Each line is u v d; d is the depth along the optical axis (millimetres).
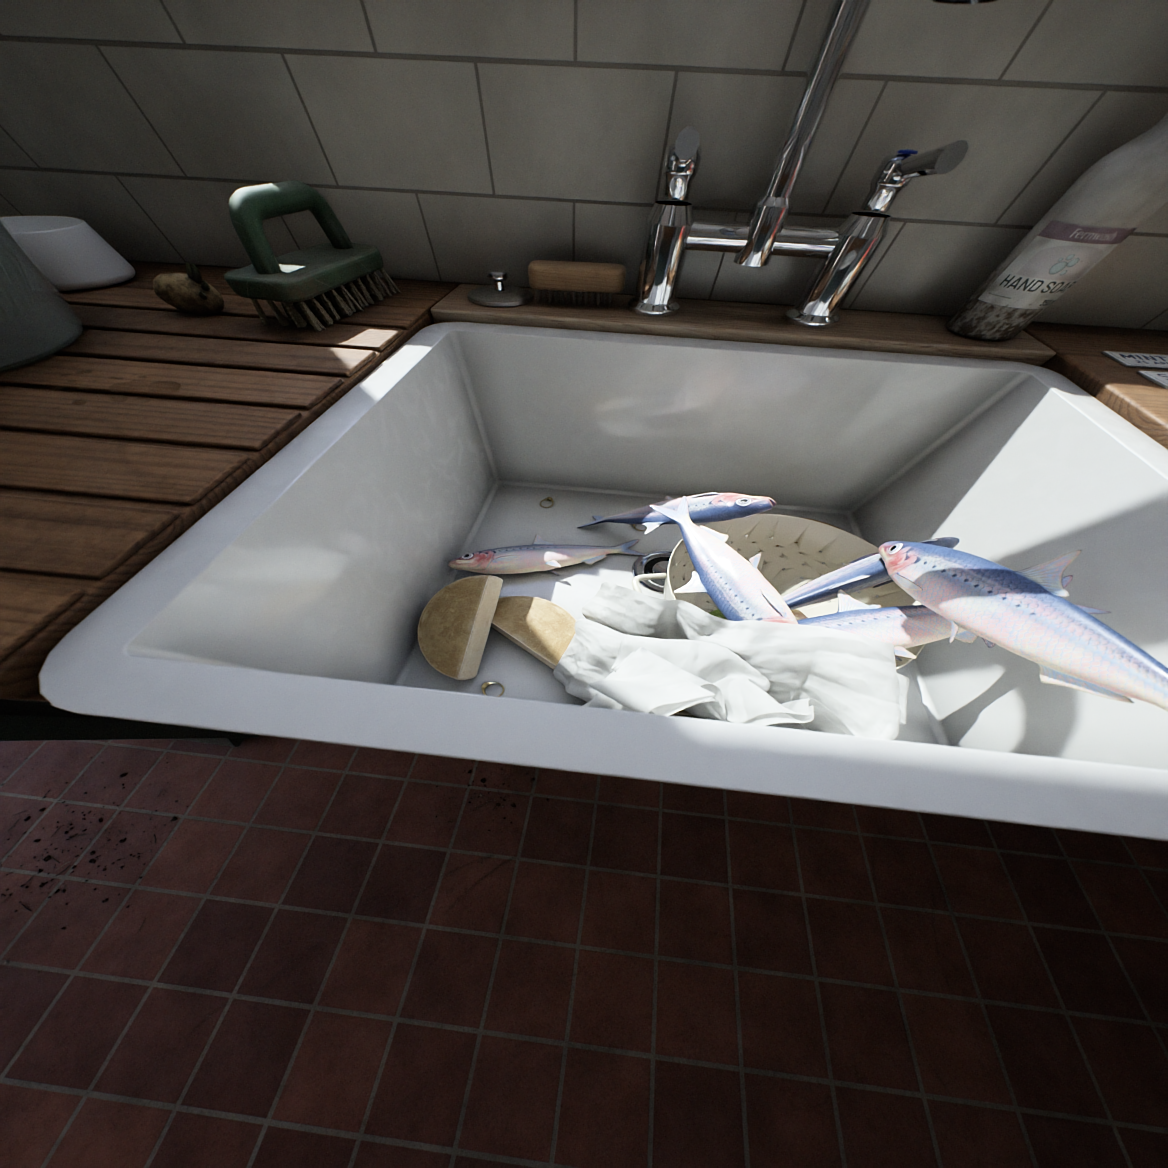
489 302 351
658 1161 547
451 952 674
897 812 830
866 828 810
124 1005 624
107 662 138
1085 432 276
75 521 168
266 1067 589
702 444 437
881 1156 555
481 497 493
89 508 173
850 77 251
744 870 759
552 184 316
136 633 146
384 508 289
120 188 350
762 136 279
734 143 284
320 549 231
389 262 384
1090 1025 642
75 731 552
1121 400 280
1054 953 697
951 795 119
